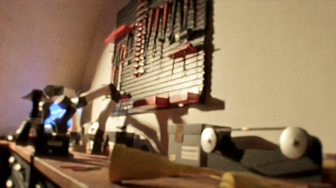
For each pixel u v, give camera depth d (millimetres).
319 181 636
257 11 1207
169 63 1714
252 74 1191
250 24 1234
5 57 2997
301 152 644
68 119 1625
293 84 1016
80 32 3212
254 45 1201
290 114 1010
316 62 947
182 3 1680
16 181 1970
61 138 1297
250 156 822
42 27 3028
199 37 1505
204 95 1446
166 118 1723
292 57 1032
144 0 2147
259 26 1188
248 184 452
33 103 1282
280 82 1065
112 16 2828
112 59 2538
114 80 2390
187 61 1556
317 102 927
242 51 1257
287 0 1078
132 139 1902
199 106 1469
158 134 1775
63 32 3139
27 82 3173
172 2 1780
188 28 1505
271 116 1081
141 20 2125
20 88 3153
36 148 1243
